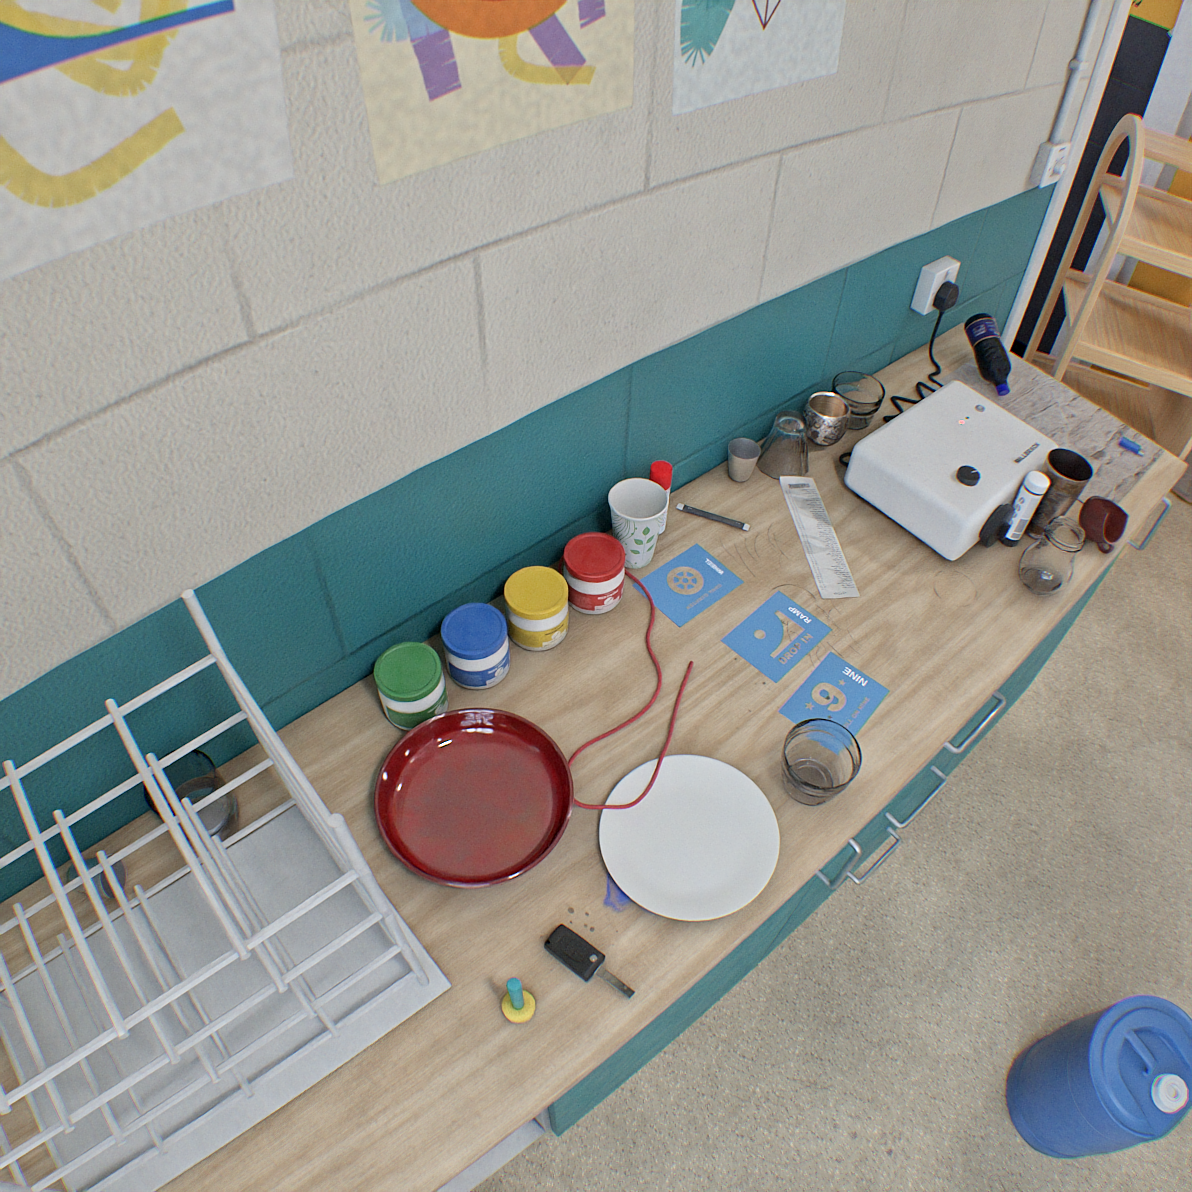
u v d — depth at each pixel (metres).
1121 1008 1.259
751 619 1.135
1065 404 1.470
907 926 1.704
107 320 0.581
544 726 1.029
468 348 0.849
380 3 0.556
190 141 0.536
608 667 1.085
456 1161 0.717
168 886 0.882
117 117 0.491
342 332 0.736
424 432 0.883
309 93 0.572
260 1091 0.744
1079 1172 1.353
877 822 1.314
